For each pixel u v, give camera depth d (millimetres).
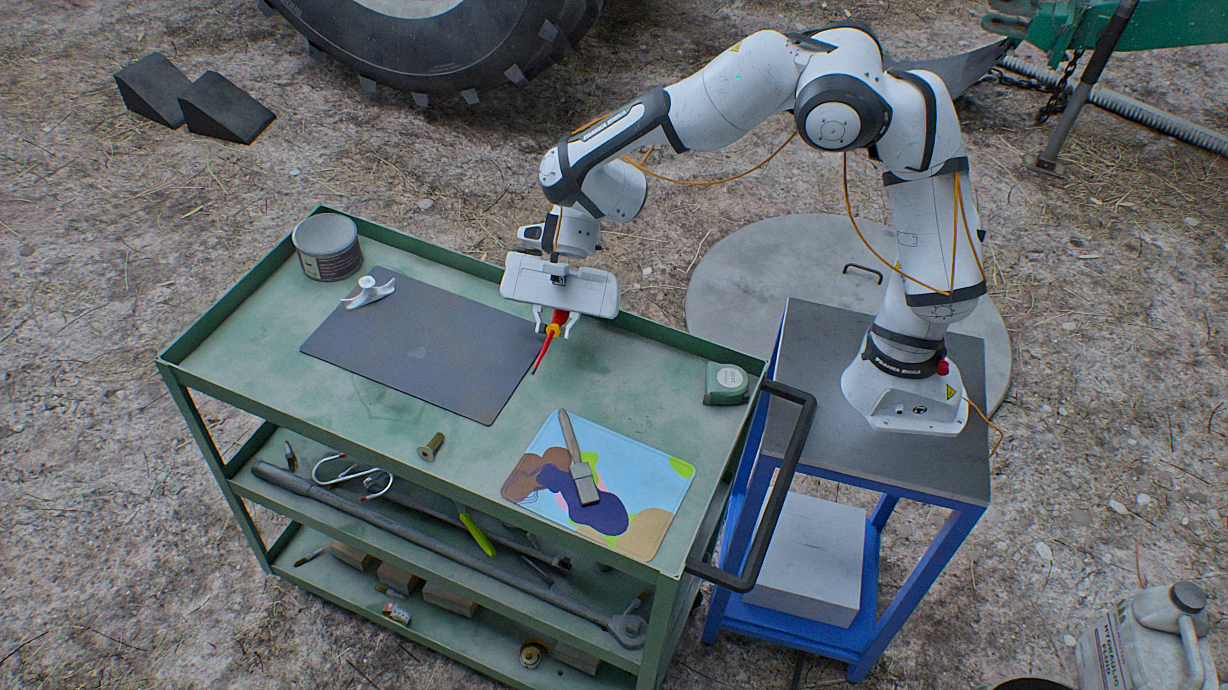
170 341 2620
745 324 2746
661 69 3781
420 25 3090
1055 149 3380
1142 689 1832
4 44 3623
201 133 3287
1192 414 2657
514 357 1554
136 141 3246
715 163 3358
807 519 2047
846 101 1077
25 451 2340
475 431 1449
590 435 1453
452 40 3030
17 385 2482
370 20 3157
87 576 2119
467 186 3182
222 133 3257
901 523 2346
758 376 1560
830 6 4245
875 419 1520
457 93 3226
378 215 3049
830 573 1958
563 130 3444
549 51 3055
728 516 2174
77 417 2422
